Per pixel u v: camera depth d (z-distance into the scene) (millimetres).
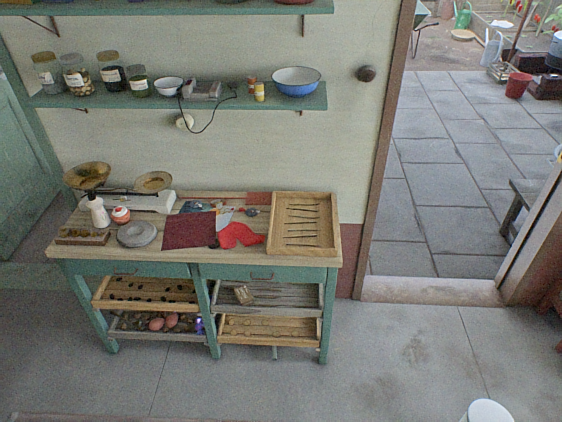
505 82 4597
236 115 1575
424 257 2527
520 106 4158
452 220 2795
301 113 1529
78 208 1731
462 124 3883
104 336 1943
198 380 1931
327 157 1675
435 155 3459
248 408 1823
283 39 1373
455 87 4576
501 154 3447
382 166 1672
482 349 2025
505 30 5512
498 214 2834
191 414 1808
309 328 1963
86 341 2113
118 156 1744
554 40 4245
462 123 3899
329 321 1735
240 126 1606
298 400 1846
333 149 1647
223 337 1889
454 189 3074
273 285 1865
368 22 1320
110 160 1761
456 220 2795
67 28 1399
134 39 1408
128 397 1876
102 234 1556
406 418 1774
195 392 1886
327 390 1879
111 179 1832
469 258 2513
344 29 1339
